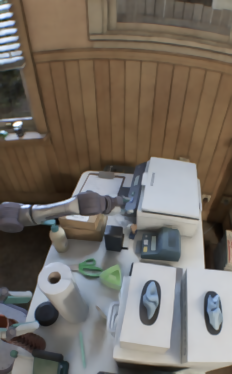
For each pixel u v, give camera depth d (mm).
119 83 1110
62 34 853
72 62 993
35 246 1842
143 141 1469
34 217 682
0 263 1733
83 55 955
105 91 1159
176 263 961
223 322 479
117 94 1174
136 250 967
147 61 979
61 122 1358
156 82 1089
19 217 680
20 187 1934
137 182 1053
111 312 588
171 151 1518
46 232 1925
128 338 440
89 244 984
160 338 444
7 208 663
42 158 1640
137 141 1476
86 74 1061
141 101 1207
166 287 503
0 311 1265
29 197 2037
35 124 1376
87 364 730
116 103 1229
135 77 1071
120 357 499
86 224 902
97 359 742
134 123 1350
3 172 1768
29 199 2062
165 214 930
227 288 523
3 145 1496
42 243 1862
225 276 539
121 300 571
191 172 1068
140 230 1041
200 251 1002
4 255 1776
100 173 1222
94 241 993
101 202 707
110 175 1220
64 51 927
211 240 1991
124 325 454
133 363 567
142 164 1133
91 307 838
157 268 527
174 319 554
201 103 1170
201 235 1051
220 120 1249
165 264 955
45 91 1149
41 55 939
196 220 932
